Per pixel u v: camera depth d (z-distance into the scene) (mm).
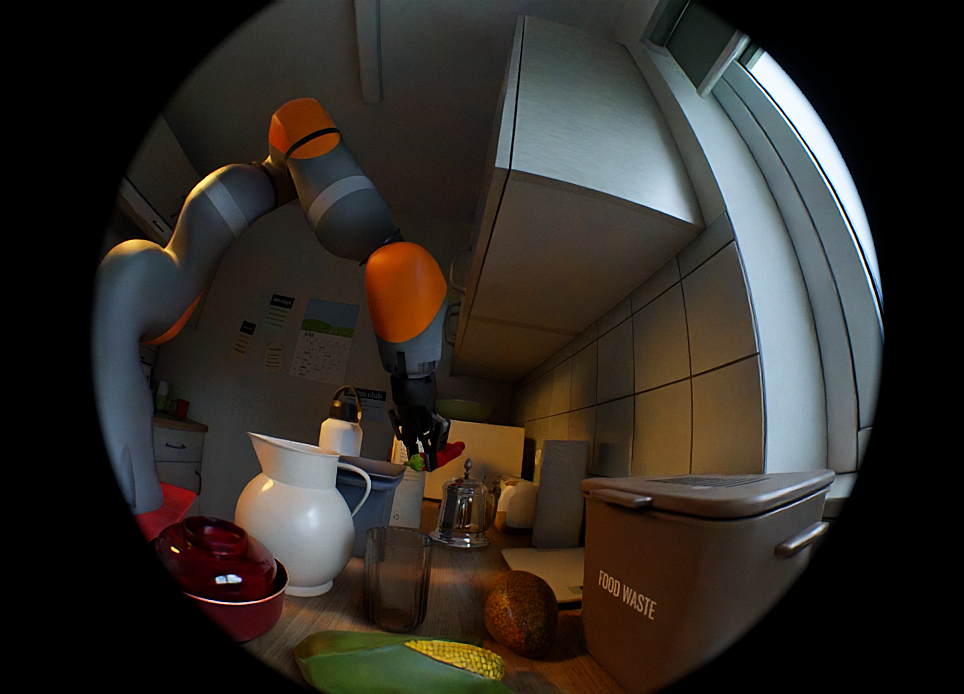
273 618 138
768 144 384
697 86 427
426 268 465
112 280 250
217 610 102
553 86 447
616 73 521
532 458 1074
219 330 1445
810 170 301
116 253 260
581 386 781
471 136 1261
